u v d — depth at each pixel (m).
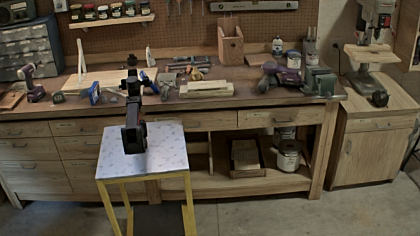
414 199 2.270
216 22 2.268
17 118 1.841
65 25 2.206
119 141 1.703
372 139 2.169
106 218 2.281
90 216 2.293
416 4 2.045
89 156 2.040
